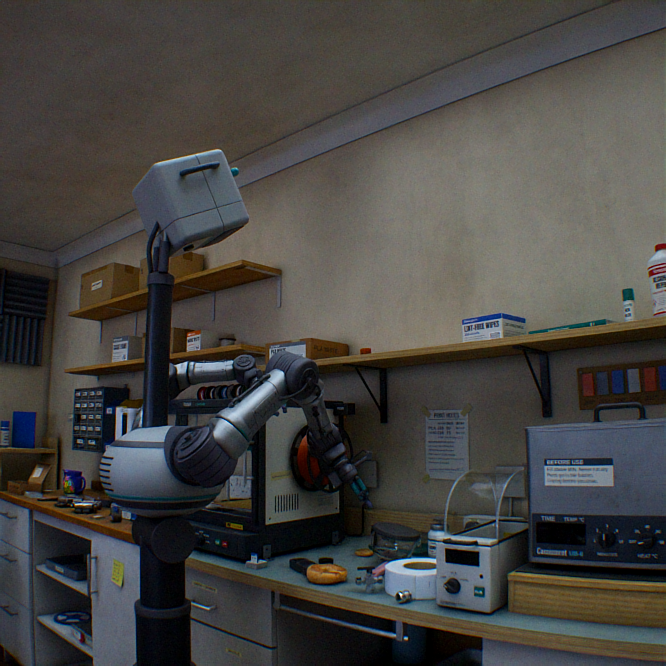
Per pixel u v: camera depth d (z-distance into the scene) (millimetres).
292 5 1546
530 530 1031
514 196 1697
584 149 1564
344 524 1903
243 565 1424
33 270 3730
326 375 2089
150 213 1253
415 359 1681
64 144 2314
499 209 1726
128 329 3078
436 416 1762
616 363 1424
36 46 1664
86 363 3361
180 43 1703
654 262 1256
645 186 1432
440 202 1874
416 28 1640
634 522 902
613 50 1531
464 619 965
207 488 1078
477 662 1420
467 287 1762
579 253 1537
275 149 2395
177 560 1059
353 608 1124
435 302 1831
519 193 1687
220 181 1244
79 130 2206
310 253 2239
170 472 1033
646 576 873
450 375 1754
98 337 3302
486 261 1731
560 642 840
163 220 1213
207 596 1458
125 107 2057
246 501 1791
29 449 3278
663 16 1424
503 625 916
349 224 2127
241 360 1522
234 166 2555
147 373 1158
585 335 1282
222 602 1416
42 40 1638
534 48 1674
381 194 2047
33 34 1605
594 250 1508
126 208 3043
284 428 1620
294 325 2237
